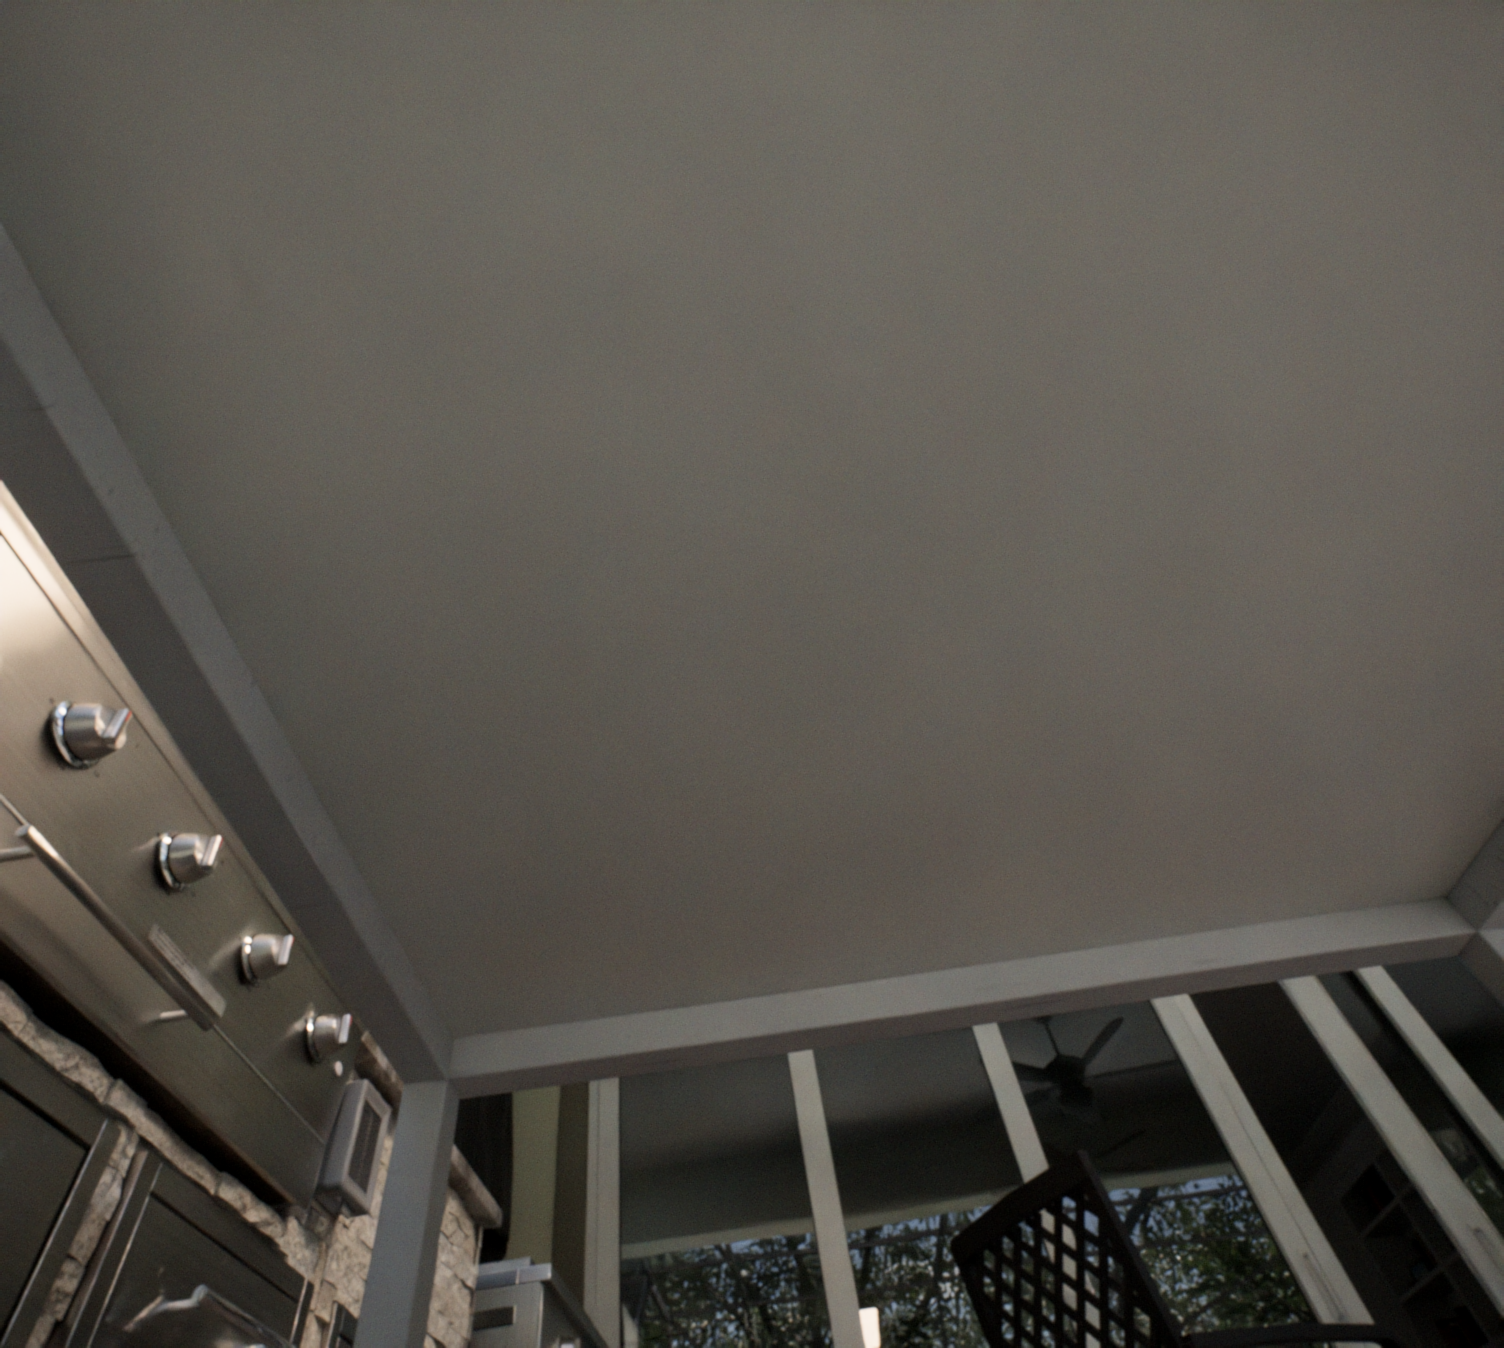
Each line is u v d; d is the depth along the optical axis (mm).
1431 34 475
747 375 551
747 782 779
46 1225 718
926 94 466
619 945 910
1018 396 579
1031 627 704
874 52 452
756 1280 7872
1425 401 614
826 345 545
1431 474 653
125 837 835
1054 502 633
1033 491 626
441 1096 934
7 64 418
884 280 524
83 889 729
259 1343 912
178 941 894
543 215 482
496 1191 3115
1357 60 479
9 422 473
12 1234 686
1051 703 759
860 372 558
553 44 435
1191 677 758
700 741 742
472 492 580
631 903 868
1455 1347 6000
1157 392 588
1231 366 582
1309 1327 1575
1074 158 493
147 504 548
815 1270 7886
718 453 582
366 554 599
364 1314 783
